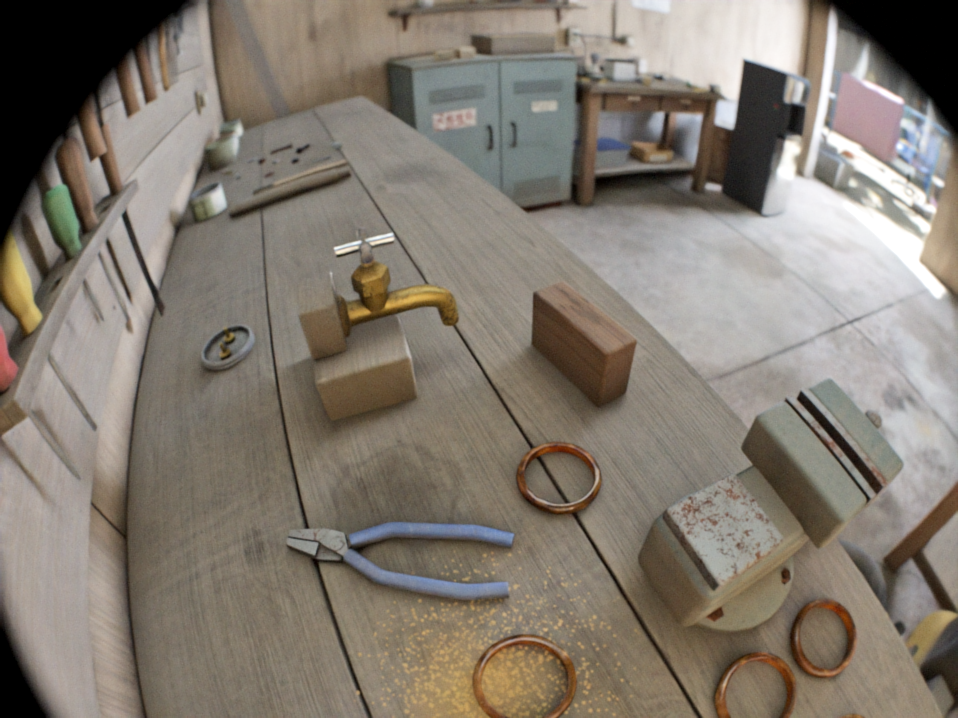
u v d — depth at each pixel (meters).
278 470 0.427
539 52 1.817
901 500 1.310
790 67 2.575
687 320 1.871
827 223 2.706
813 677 0.295
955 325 2.063
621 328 0.437
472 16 1.798
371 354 0.440
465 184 0.816
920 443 1.468
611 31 2.092
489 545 0.383
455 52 1.721
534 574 0.367
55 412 0.271
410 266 0.634
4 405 0.159
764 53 2.429
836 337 1.855
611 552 0.377
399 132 1.087
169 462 0.431
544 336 0.494
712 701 0.296
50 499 0.237
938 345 1.898
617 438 0.448
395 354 0.439
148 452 0.440
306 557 0.373
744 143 2.407
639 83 2.084
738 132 2.392
